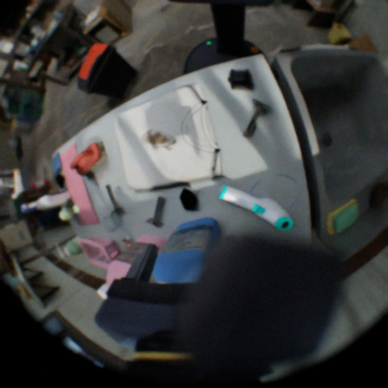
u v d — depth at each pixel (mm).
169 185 344
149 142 340
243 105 328
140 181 350
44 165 1634
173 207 360
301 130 328
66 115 1454
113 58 869
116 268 208
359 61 286
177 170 341
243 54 837
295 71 375
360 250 170
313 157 302
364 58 257
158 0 1210
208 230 277
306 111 301
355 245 188
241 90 328
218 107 337
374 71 278
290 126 312
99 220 410
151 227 373
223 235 342
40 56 675
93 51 771
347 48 302
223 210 341
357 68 347
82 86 847
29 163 1860
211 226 296
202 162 332
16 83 842
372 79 310
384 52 401
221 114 337
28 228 491
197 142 340
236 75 313
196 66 893
